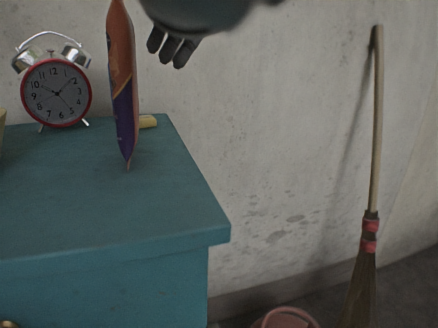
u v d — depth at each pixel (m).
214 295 0.936
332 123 0.755
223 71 0.594
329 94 0.708
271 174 0.769
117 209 0.234
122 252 0.197
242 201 0.781
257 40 0.586
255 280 0.969
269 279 0.994
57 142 0.390
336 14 0.612
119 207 0.237
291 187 0.816
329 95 0.710
